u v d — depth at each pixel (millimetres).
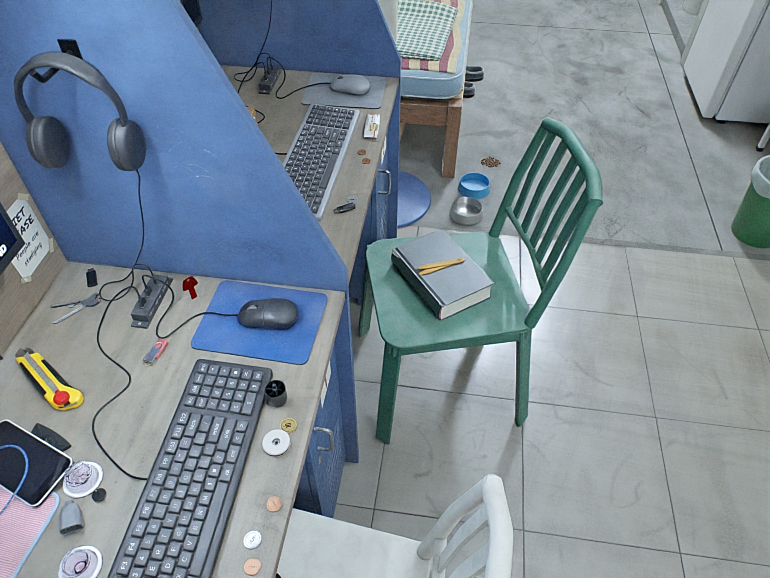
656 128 2874
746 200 2263
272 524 868
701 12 3090
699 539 1578
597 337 2027
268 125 1566
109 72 885
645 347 1999
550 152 2743
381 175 1817
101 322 1114
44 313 1137
